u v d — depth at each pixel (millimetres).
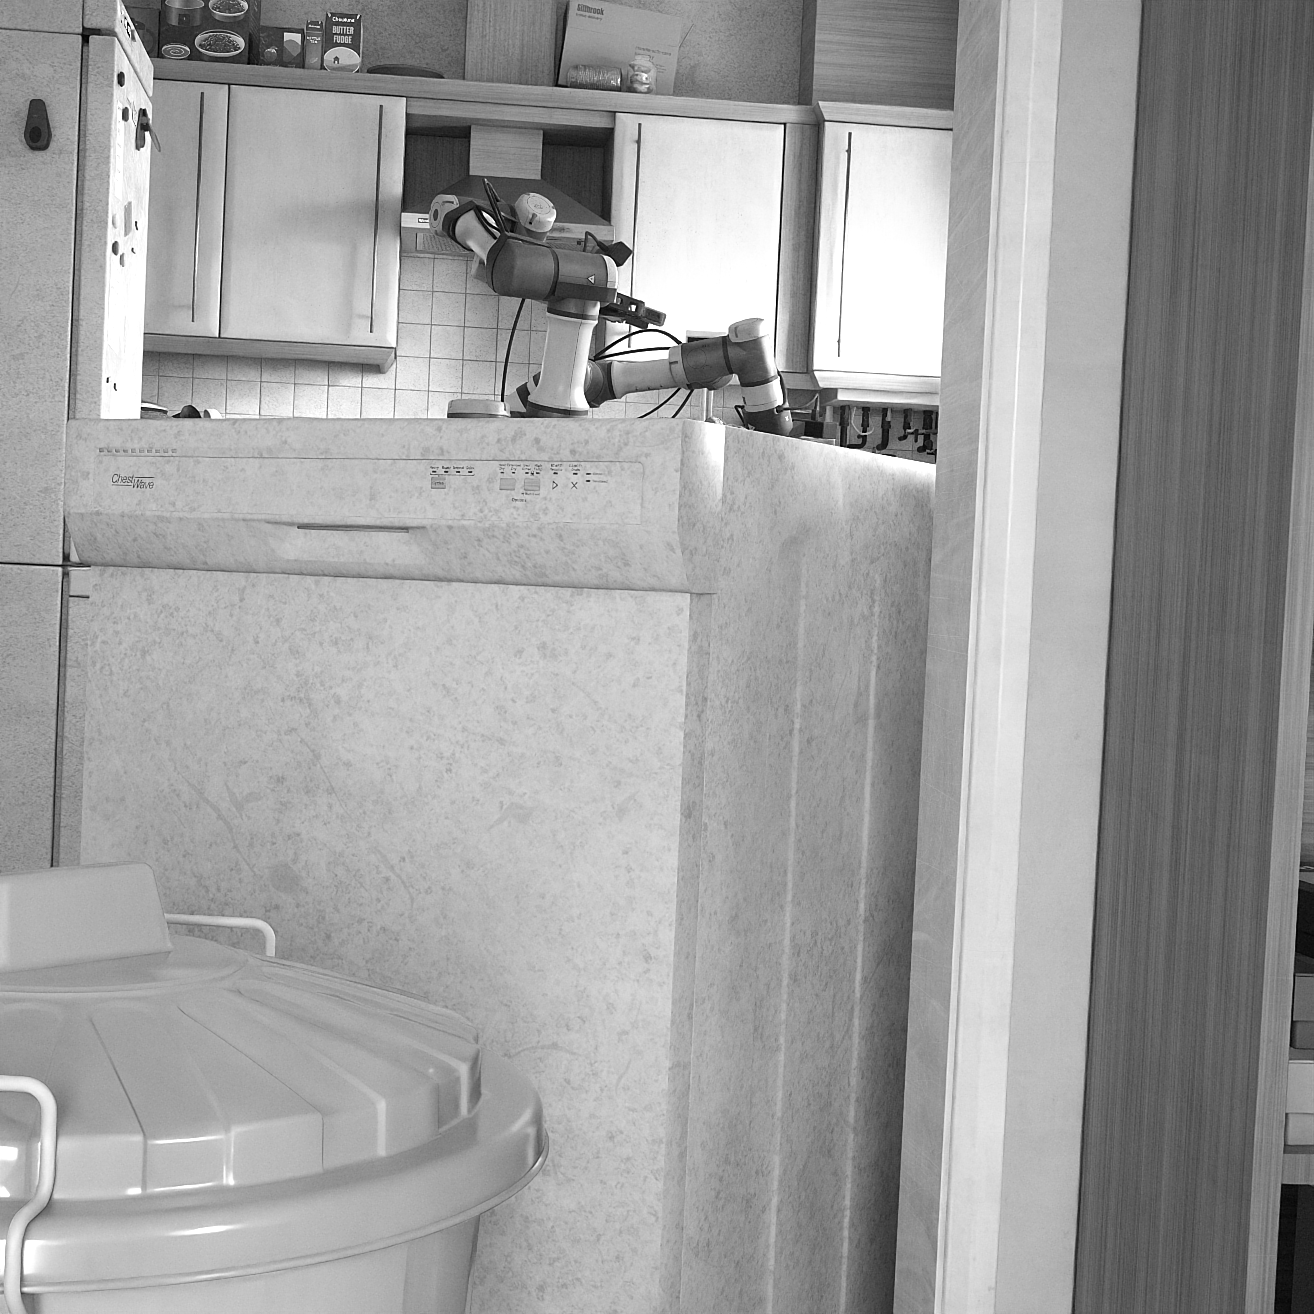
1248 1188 1244
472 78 6232
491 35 6233
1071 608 1539
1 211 3786
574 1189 1642
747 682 1677
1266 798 1243
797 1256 1819
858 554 1852
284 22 6358
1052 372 1530
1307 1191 1395
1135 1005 1445
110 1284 782
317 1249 825
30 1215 774
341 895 1752
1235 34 1338
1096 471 1537
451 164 6424
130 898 1007
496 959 1676
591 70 6155
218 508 1778
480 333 6455
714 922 1651
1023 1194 1552
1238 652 1293
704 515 1591
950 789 1563
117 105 3839
